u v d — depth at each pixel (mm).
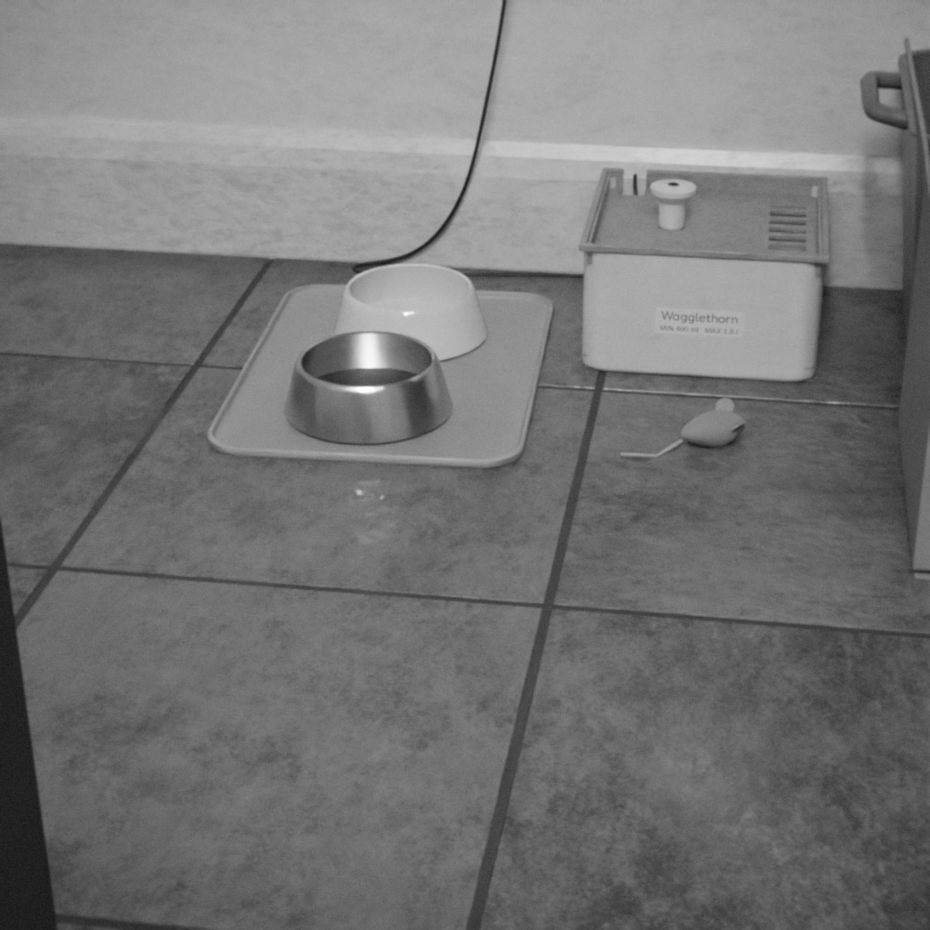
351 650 1152
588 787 1028
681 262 1463
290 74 1683
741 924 928
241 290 1680
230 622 1182
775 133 1638
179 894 951
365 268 1727
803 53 1603
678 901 944
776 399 1470
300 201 1722
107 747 1064
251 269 1726
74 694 1112
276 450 1382
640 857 974
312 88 1686
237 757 1055
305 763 1049
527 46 1638
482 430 1422
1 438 1417
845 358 1538
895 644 1154
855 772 1039
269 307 1644
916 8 1571
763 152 1642
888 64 1596
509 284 1689
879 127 1621
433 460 1369
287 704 1101
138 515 1307
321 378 1489
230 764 1049
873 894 948
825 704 1097
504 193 1687
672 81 1631
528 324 1604
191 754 1057
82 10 1687
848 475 1354
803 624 1177
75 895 951
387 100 1680
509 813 1008
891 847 981
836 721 1082
